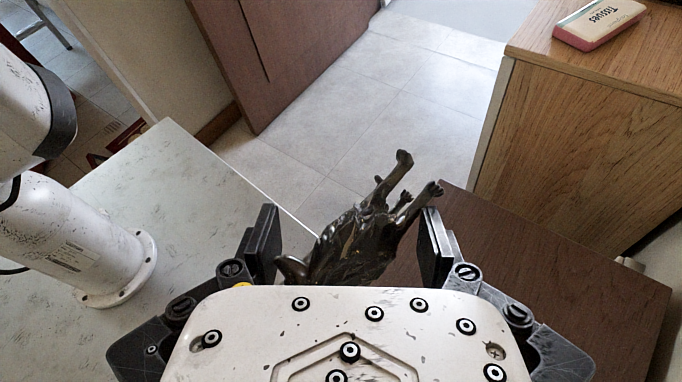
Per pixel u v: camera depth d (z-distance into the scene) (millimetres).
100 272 474
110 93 2051
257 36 1436
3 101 284
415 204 182
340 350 98
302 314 108
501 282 428
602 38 437
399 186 1461
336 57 1933
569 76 454
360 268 169
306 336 102
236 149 1689
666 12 470
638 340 378
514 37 482
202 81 1542
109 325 499
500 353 101
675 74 411
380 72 1850
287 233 541
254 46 1453
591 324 391
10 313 529
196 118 1603
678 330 382
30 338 504
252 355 98
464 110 1637
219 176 619
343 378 91
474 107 1639
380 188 177
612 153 496
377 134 1626
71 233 420
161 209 597
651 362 398
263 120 1692
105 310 512
